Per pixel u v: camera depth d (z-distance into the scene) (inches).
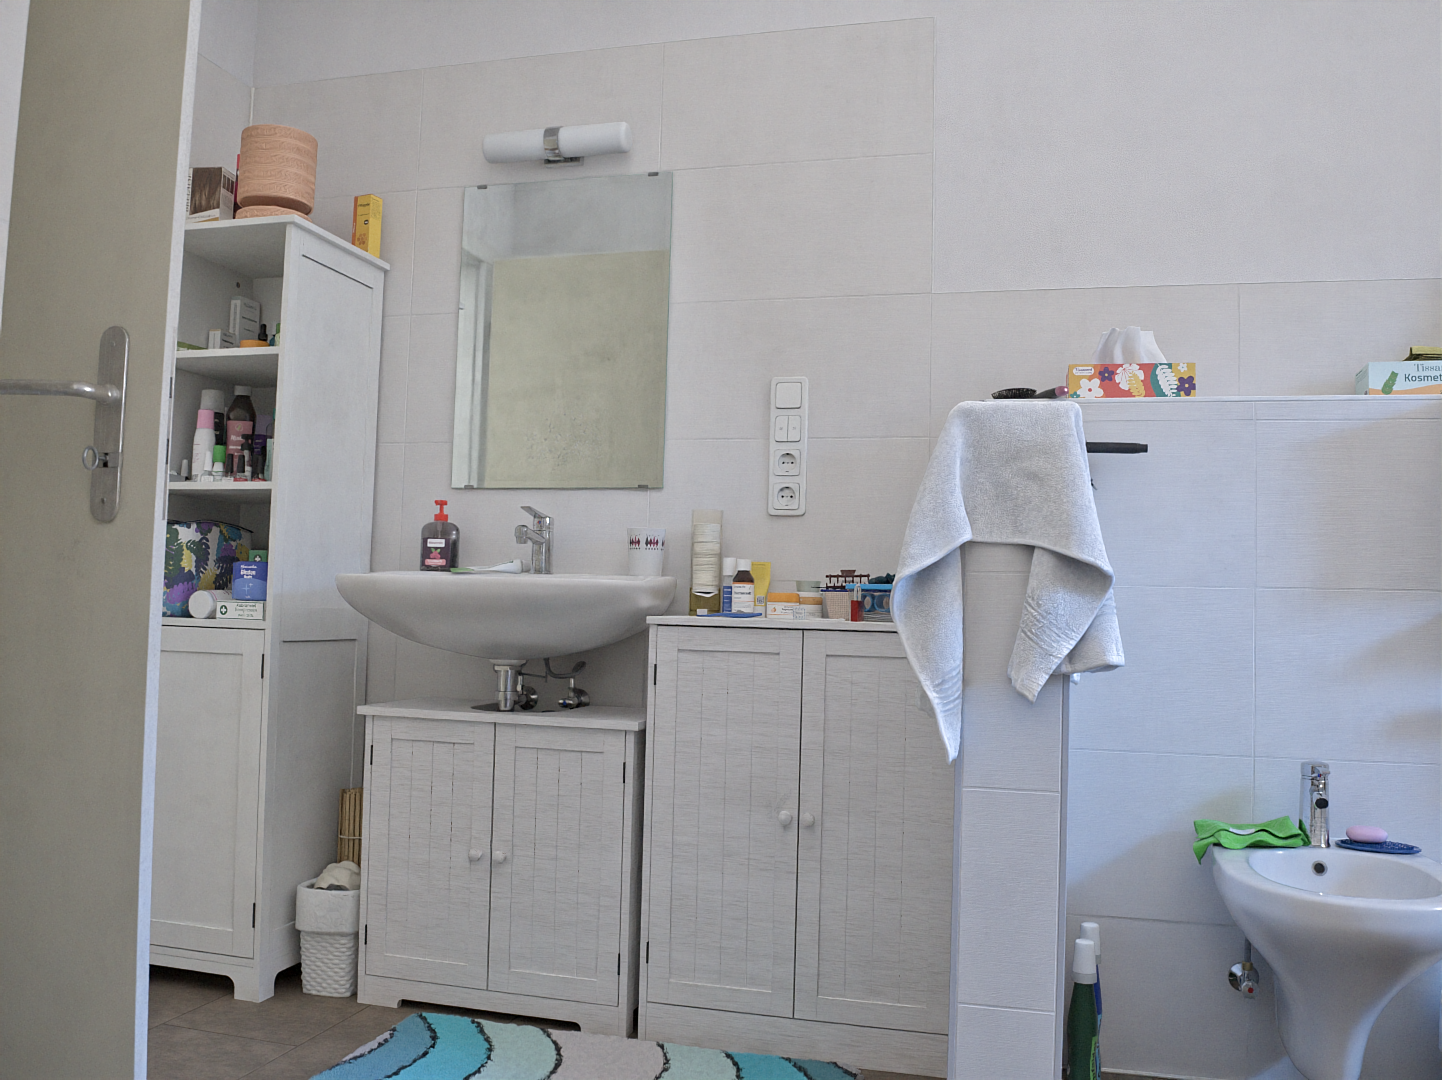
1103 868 85.33
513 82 109.51
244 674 95.96
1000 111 98.26
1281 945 67.20
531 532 99.19
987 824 65.76
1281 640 83.22
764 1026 86.30
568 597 86.30
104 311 56.34
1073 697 86.63
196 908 96.08
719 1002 87.23
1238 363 91.95
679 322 103.88
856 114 100.98
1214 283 92.72
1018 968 64.84
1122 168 95.45
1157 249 94.38
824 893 85.95
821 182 101.40
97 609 55.37
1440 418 81.41
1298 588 83.17
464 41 111.57
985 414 66.70
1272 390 91.16
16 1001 55.24
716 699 88.89
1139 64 95.58
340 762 105.50
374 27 114.23
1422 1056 79.11
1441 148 89.33
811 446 100.21
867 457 98.94
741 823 87.82
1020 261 97.10
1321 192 91.43
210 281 108.79
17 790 55.90
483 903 92.71
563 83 108.19
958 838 66.11
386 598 89.68
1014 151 97.76
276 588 96.13
